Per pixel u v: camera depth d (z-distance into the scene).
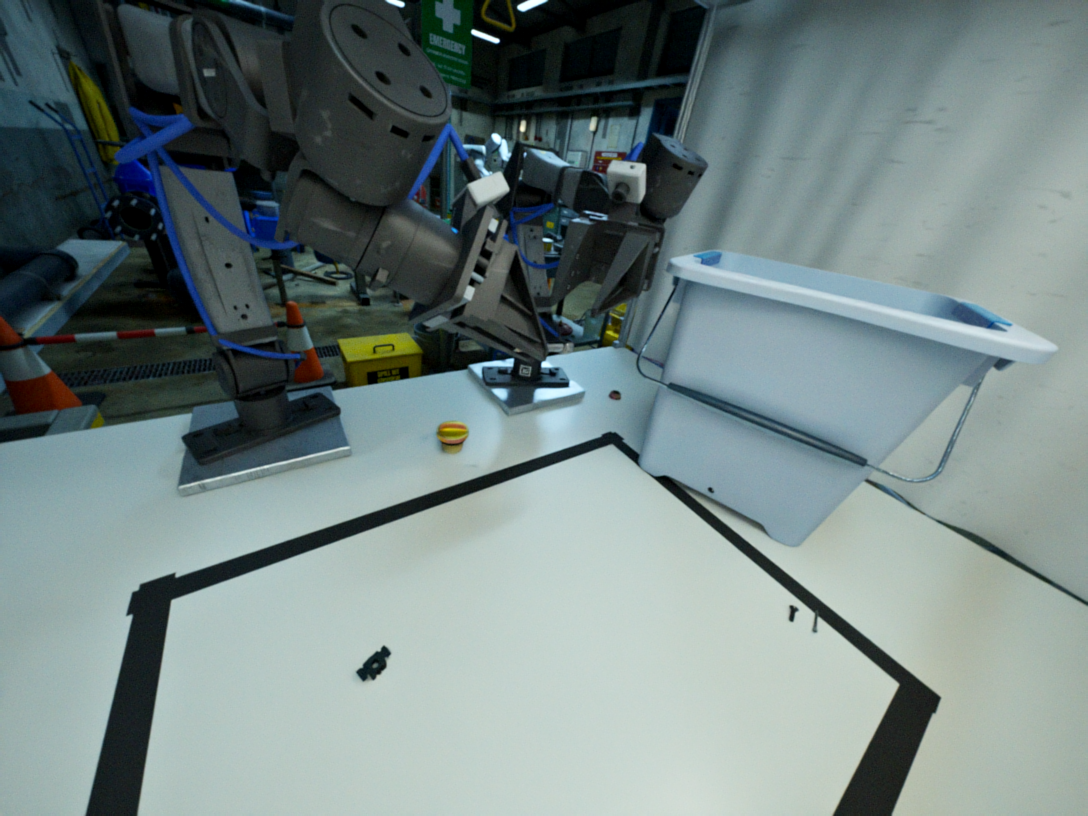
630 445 0.672
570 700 0.327
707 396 0.480
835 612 0.436
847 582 0.476
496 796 0.271
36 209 3.035
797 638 0.403
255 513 0.448
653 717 0.325
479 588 0.404
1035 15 0.457
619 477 0.592
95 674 0.300
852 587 0.470
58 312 2.240
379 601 0.378
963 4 0.499
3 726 0.269
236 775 0.263
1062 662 0.421
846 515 0.586
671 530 0.511
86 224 3.847
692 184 0.407
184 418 0.577
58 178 3.502
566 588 0.417
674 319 0.973
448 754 0.287
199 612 0.348
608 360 0.999
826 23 0.615
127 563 0.378
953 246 0.546
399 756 0.282
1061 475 0.511
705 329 0.458
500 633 0.367
